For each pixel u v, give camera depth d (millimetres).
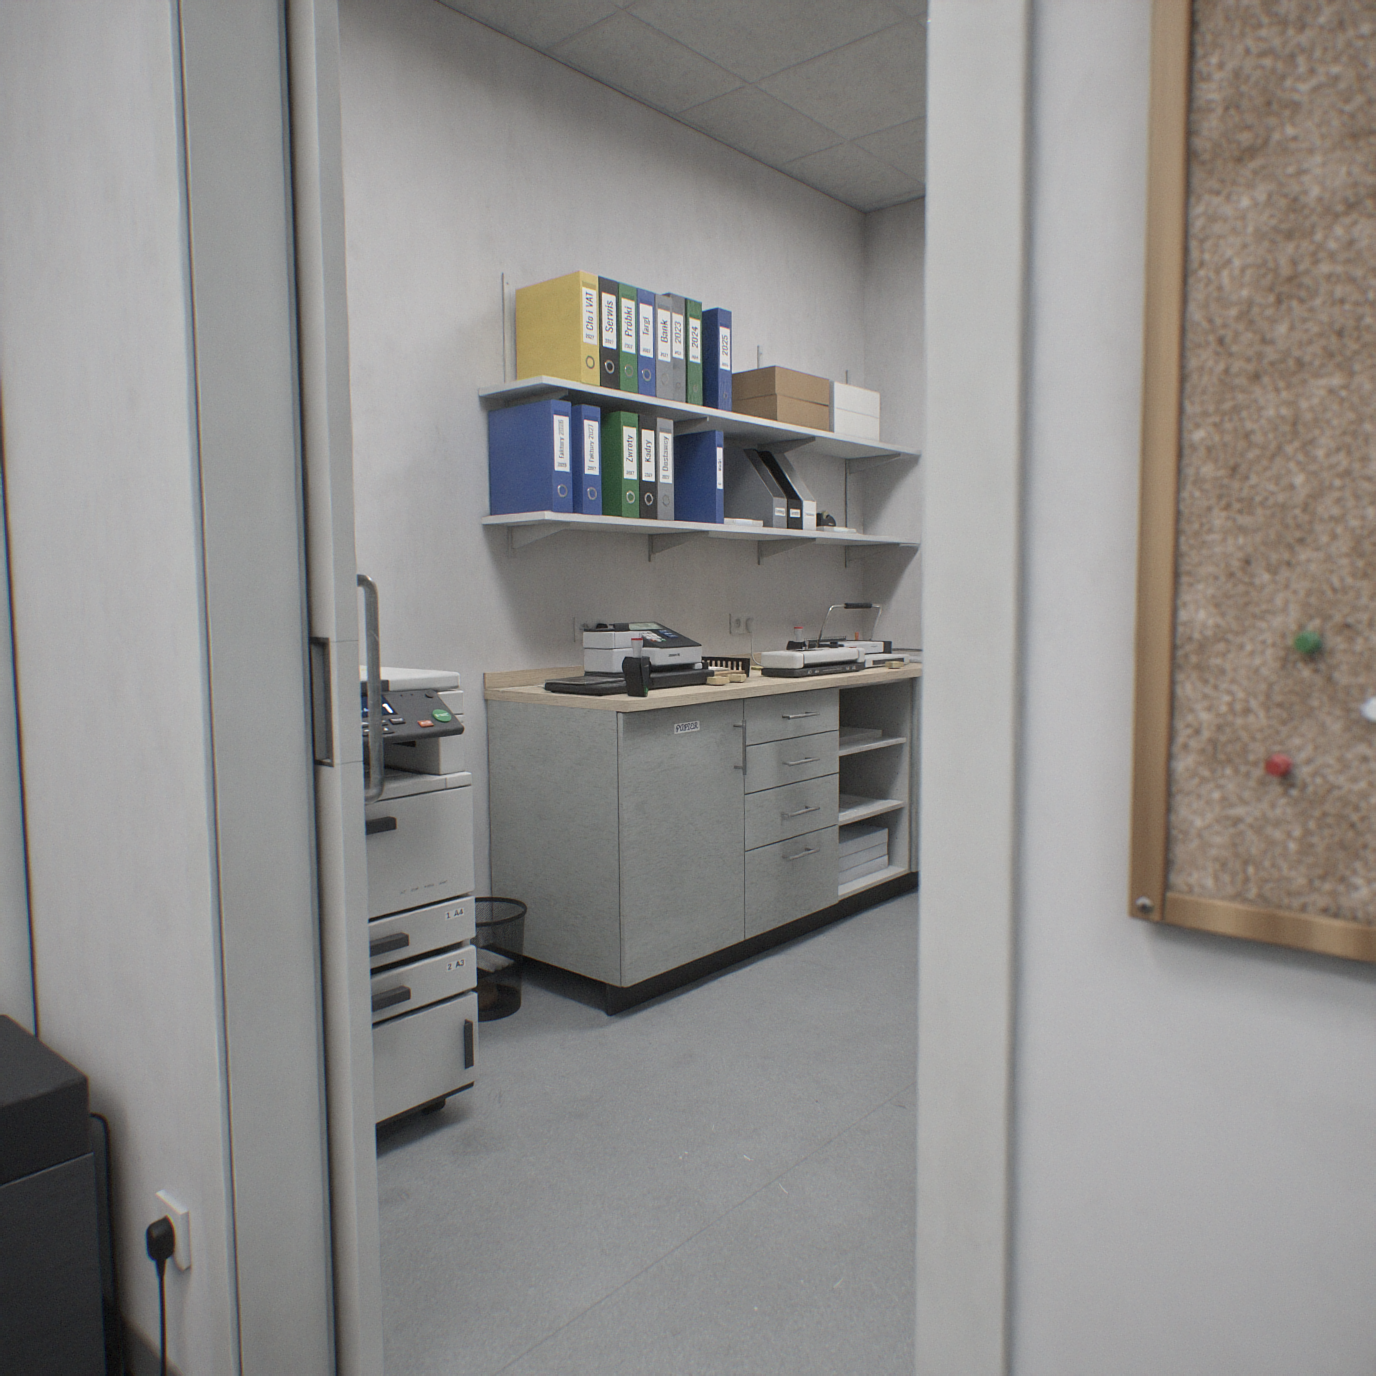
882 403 4726
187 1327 1489
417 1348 1671
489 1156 2245
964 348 617
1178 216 531
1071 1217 623
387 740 2085
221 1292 1376
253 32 1304
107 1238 1673
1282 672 519
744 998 3116
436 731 2168
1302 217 500
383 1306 1771
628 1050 2765
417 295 3014
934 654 643
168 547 1361
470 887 2368
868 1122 2377
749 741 3296
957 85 609
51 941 1752
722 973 3325
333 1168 1472
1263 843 529
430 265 3042
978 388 613
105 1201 1668
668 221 3774
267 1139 1387
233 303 1301
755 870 3352
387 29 2903
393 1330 1713
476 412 3187
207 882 1322
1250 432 521
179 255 1259
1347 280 490
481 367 3193
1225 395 527
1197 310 533
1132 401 570
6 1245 1450
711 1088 2547
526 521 3097
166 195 1270
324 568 1383
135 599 1440
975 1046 642
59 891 1711
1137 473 570
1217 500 533
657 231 3735
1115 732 587
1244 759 532
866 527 4823
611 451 3255
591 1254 1907
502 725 3204
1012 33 586
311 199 1344
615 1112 2432
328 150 1337
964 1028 646
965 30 604
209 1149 1371
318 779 1428
